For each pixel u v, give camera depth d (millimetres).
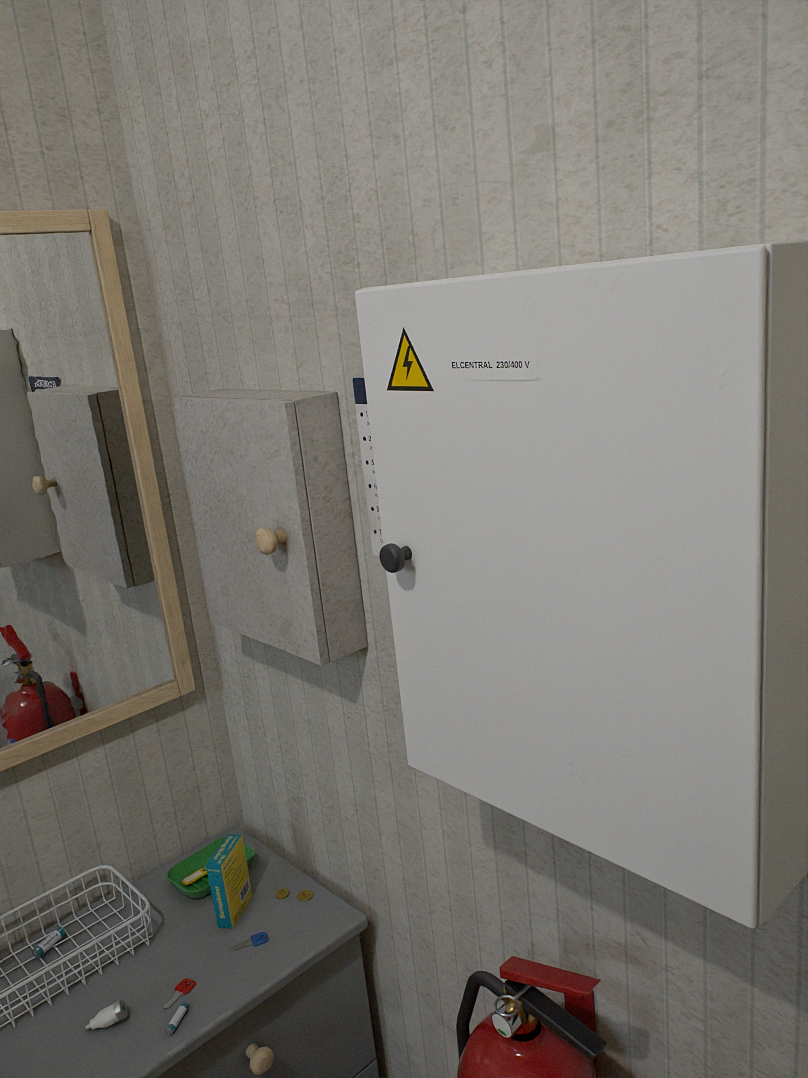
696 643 582
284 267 1021
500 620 715
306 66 905
